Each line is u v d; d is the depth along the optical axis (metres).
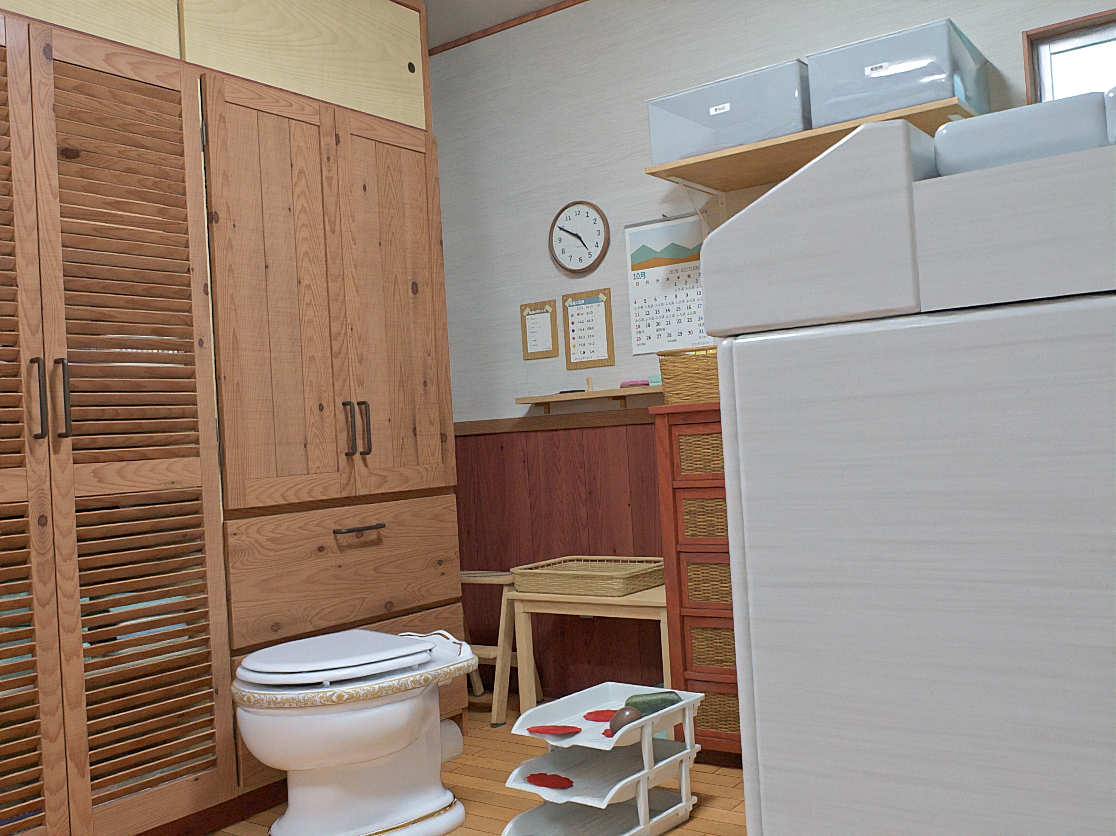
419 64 3.320
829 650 0.404
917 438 0.383
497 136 3.815
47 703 2.213
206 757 2.649
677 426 2.883
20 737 2.689
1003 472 0.366
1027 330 0.360
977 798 0.373
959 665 0.376
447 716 3.236
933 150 0.406
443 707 3.191
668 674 3.009
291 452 2.787
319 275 2.902
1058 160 0.353
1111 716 0.347
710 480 2.817
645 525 3.475
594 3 3.557
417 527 3.147
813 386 0.406
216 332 2.625
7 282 2.212
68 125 2.334
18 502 2.268
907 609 0.386
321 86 2.982
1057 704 0.357
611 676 3.567
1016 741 0.365
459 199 3.927
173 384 2.512
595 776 2.467
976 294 0.370
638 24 3.458
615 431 3.537
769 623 0.419
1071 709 0.355
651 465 3.457
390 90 3.208
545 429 3.696
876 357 0.391
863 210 0.393
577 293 3.617
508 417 3.813
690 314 3.358
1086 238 0.349
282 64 2.872
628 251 3.489
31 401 2.225
